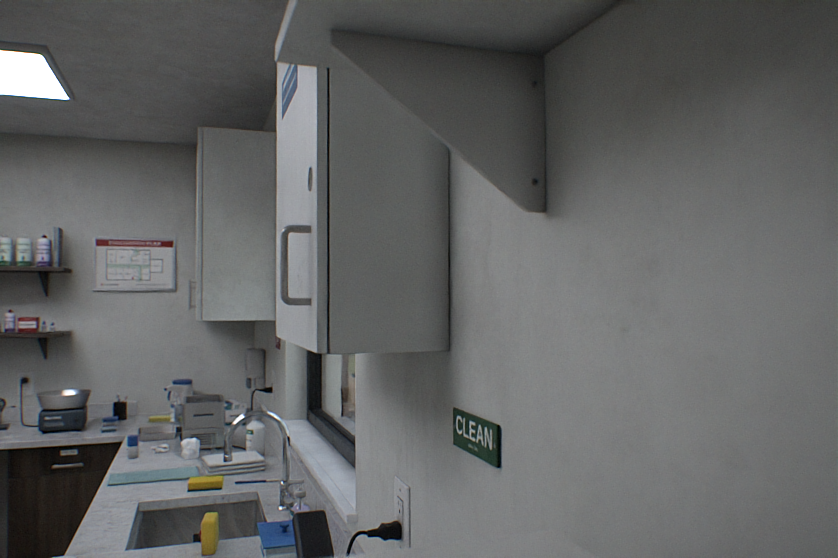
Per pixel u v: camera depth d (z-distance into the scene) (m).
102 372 3.732
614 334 0.575
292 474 2.298
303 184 0.993
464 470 0.892
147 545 2.099
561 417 0.657
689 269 0.488
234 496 2.192
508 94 0.674
